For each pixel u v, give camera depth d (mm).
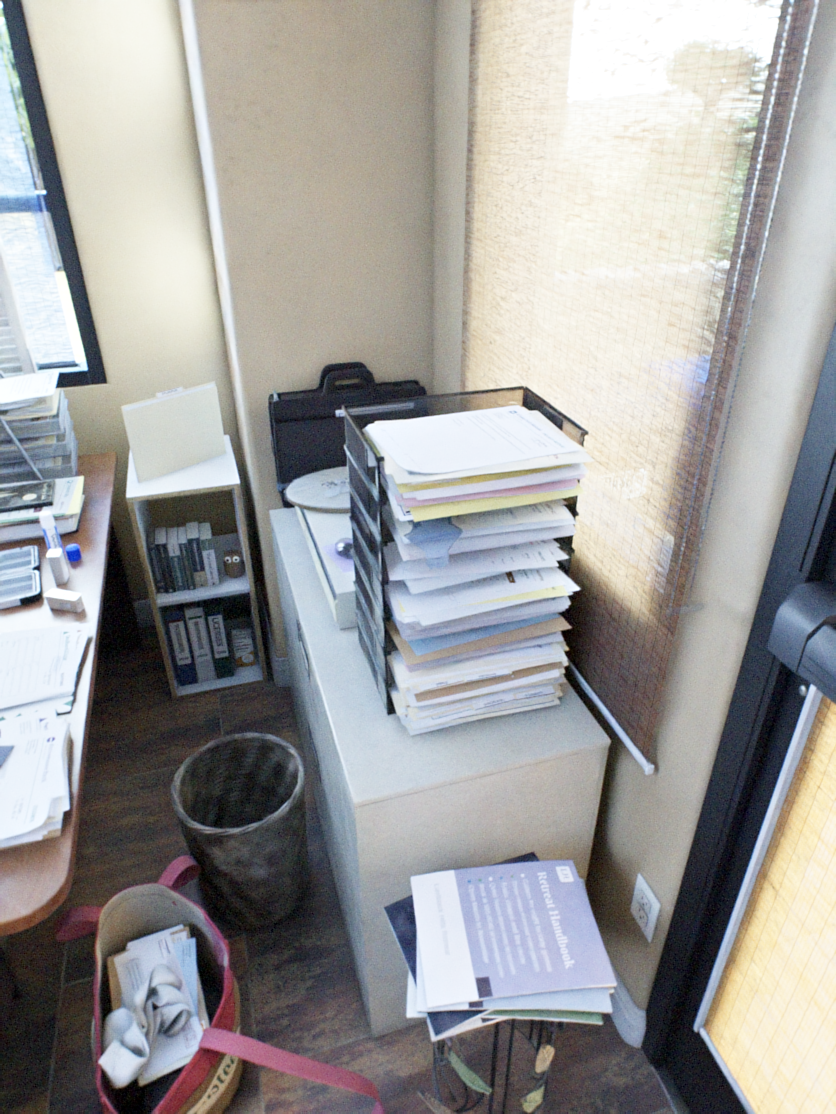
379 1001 1480
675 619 1092
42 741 1208
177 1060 1264
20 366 2199
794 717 973
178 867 1493
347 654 1501
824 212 765
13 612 1584
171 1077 1392
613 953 1550
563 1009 1059
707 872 1185
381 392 1990
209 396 2208
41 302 2212
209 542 2261
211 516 2668
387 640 1345
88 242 2142
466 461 1110
